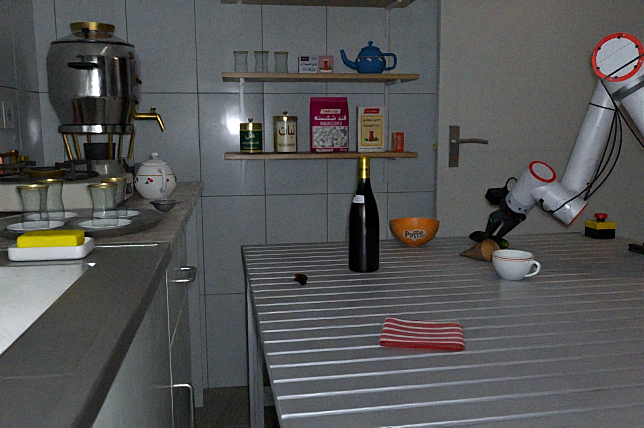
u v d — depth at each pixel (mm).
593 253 1788
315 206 2487
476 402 833
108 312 683
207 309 2485
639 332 1109
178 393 1245
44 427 415
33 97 2208
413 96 2480
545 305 1288
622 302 1296
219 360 2524
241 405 2381
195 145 2381
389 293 1374
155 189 1695
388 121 2483
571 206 1631
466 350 1025
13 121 1966
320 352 1019
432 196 2556
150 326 876
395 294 1366
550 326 1144
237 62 2358
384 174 2497
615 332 1110
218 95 2366
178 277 1312
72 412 436
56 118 2292
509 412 803
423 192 2547
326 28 2392
